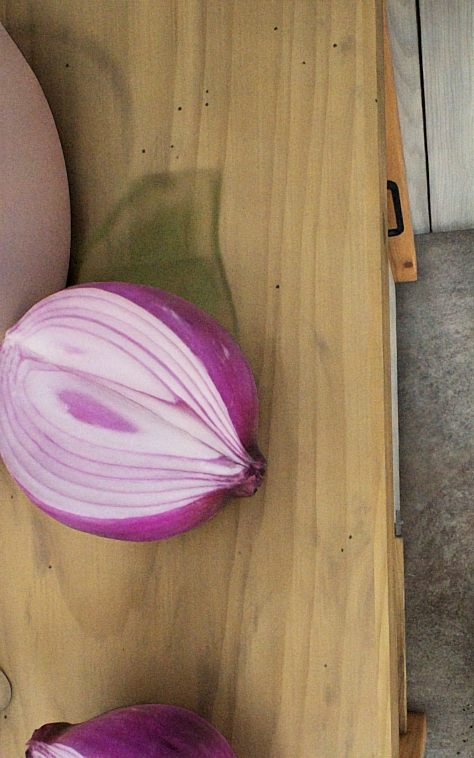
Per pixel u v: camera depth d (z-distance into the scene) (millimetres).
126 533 141
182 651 191
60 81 194
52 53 194
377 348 180
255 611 186
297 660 184
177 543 190
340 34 178
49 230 172
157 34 188
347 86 178
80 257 194
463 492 1039
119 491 137
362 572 180
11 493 200
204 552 189
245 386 145
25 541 200
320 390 181
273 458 184
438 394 1043
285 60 181
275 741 186
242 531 186
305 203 181
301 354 182
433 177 873
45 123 174
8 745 202
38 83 181
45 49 195
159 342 131
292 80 181
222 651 188
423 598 1055
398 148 679
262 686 186
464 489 1039
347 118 178
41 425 141
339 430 181
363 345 179
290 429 183
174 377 135
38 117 170
